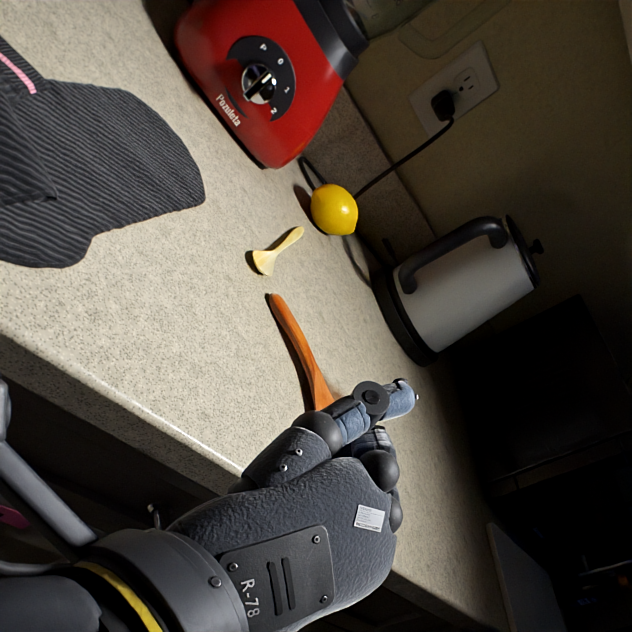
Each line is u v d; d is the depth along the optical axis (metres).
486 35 0.677
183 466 0.346
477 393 0.973
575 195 0.855
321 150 0.760
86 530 0.152
